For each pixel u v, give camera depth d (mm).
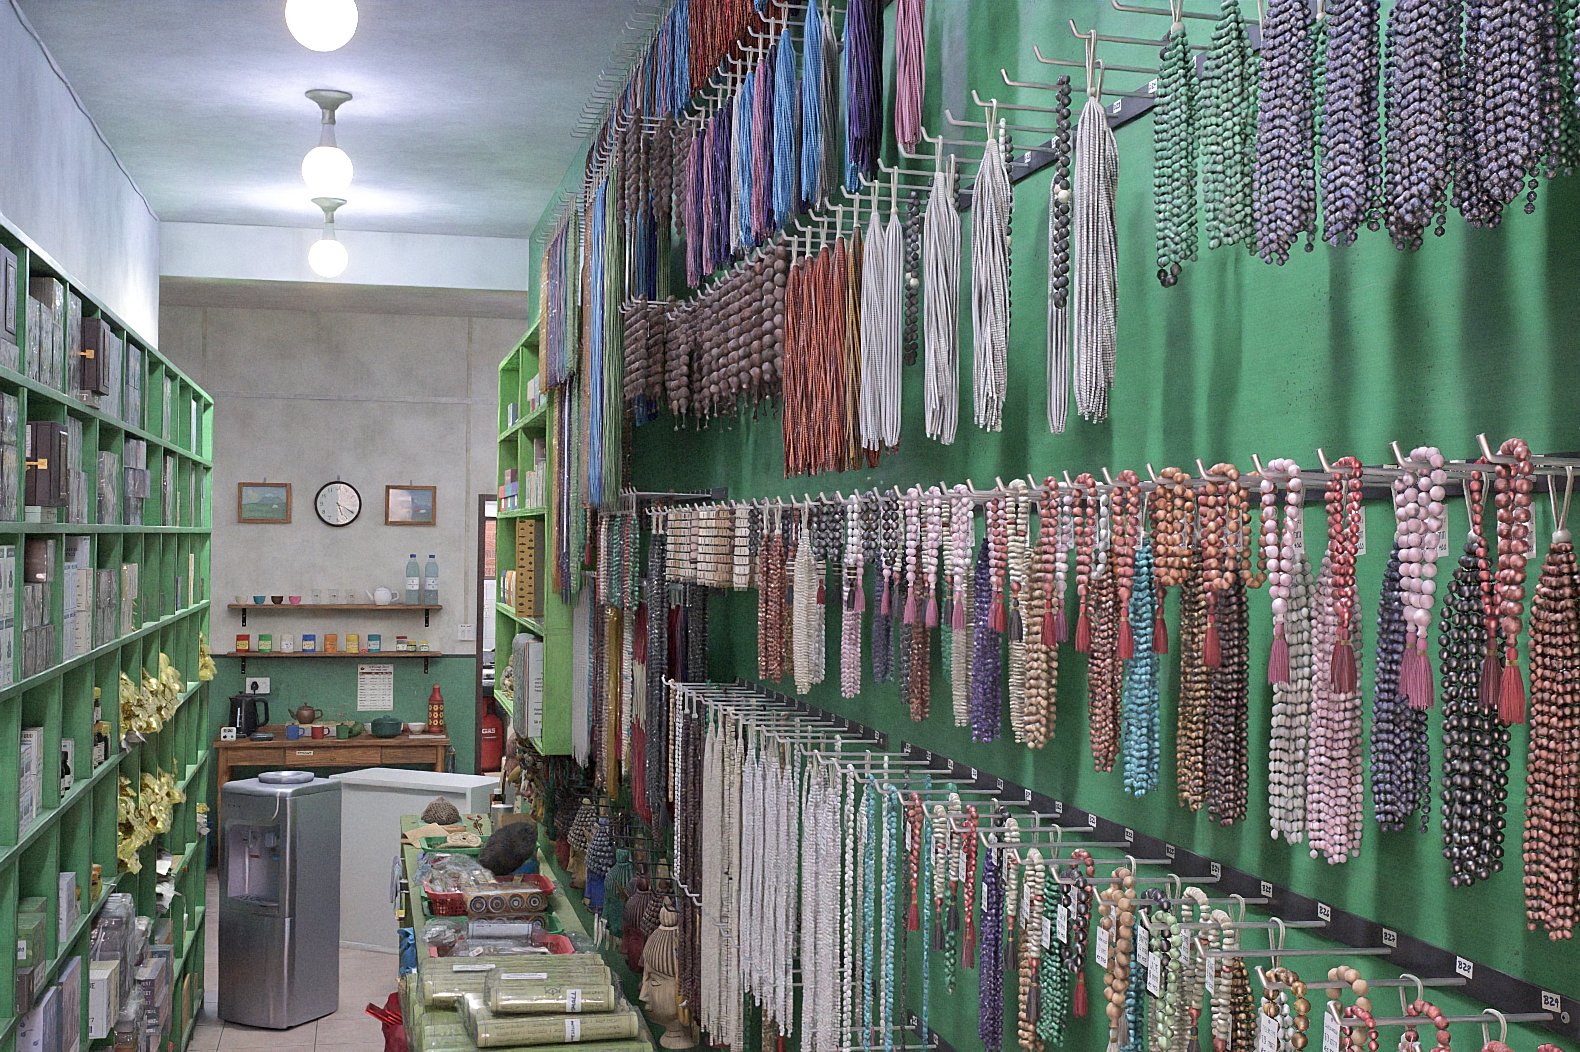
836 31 2627
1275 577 1086
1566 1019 1000
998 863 1732
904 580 2134
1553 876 947
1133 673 1582
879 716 2356
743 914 2547
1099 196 1365
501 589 6608
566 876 5893
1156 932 1242
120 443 4494
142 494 4809
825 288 2162
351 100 5240
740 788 2636
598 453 3762
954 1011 2042
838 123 2420
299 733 9973
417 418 10384
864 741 2346
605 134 4482
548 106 5280
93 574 4059
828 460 2122
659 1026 4035
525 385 5786
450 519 10423
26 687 3238
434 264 7555
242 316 10175
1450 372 1125
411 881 6080
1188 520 1295
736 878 2598
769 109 2457
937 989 2103
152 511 5358
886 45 2371
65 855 4044
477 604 10449
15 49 4293
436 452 10407
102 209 5730
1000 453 1921
